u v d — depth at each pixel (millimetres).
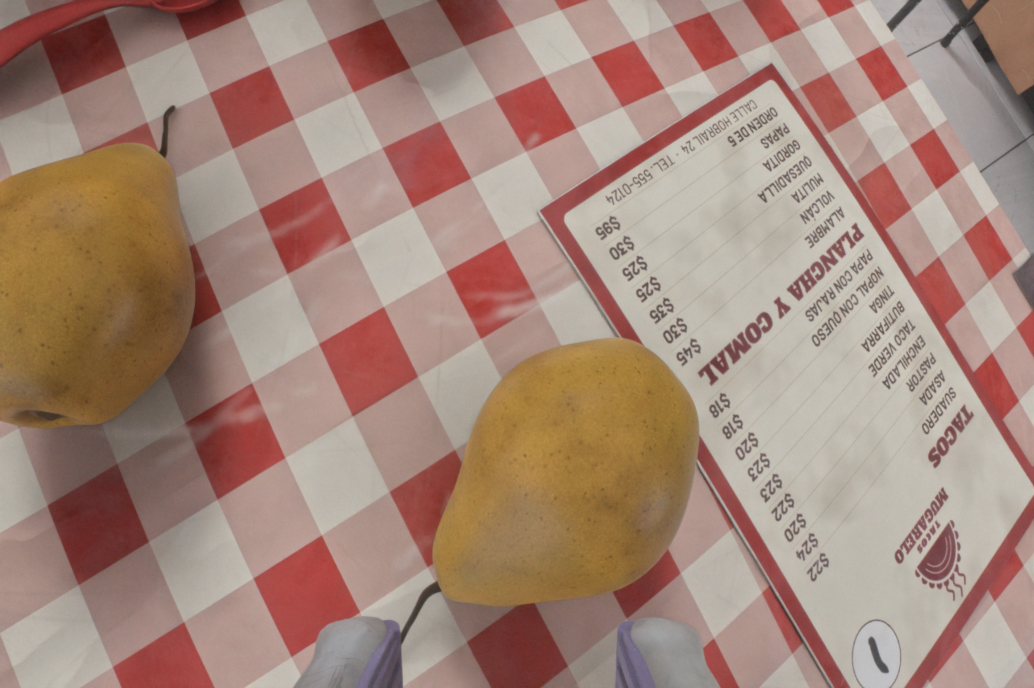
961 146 277
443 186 209
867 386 227
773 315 224
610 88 235
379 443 185
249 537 171
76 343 123
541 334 204
